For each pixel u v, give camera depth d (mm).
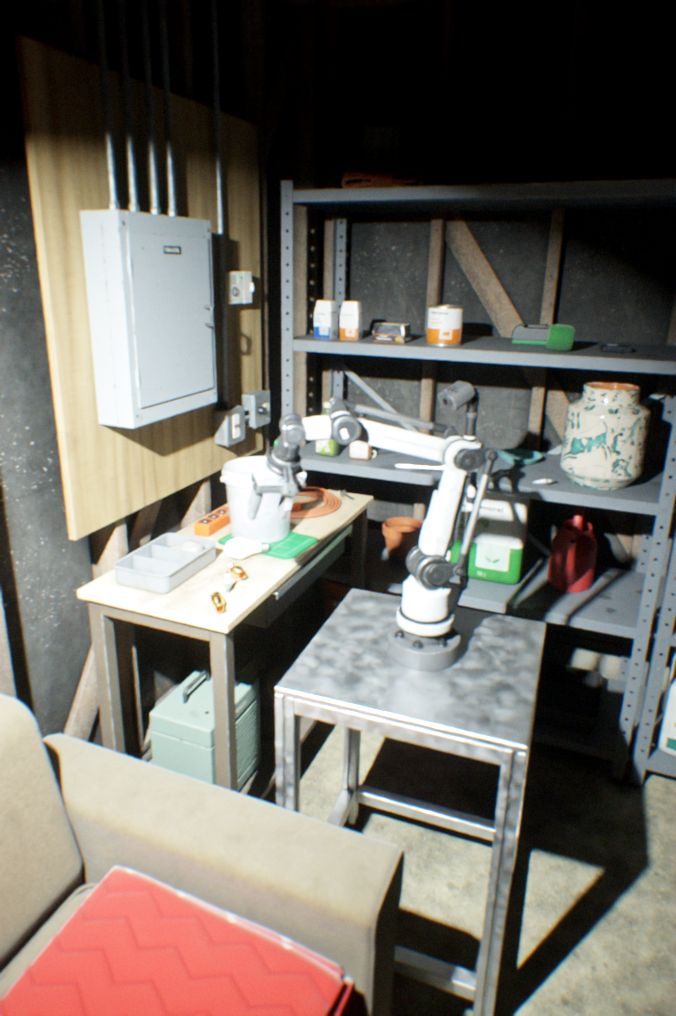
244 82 2109
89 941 1189
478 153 2414
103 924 1215
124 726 1952
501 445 2674
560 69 2249
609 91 2213
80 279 1493
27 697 1667
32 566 1623
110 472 1671
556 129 2303
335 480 2864
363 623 1673
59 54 1359
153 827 1305
